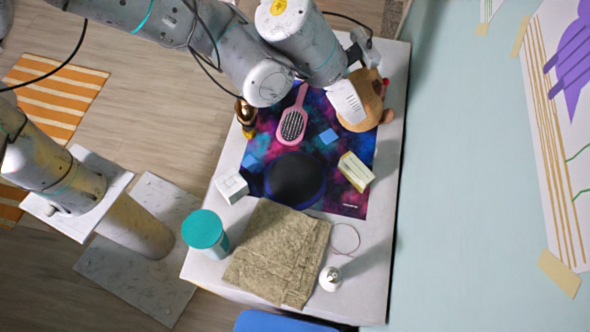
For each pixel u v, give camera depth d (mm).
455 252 481
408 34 1178
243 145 898
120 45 2088
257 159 881
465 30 621
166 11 497
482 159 457
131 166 1747
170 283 1499
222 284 752
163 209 1640
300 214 797
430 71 802
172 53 2065
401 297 680
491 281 378
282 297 731
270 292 734
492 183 418
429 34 883
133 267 1526
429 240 590
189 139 1817
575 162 288
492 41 499
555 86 334
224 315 1458
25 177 747
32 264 1539
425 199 654
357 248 786
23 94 1923
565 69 325
